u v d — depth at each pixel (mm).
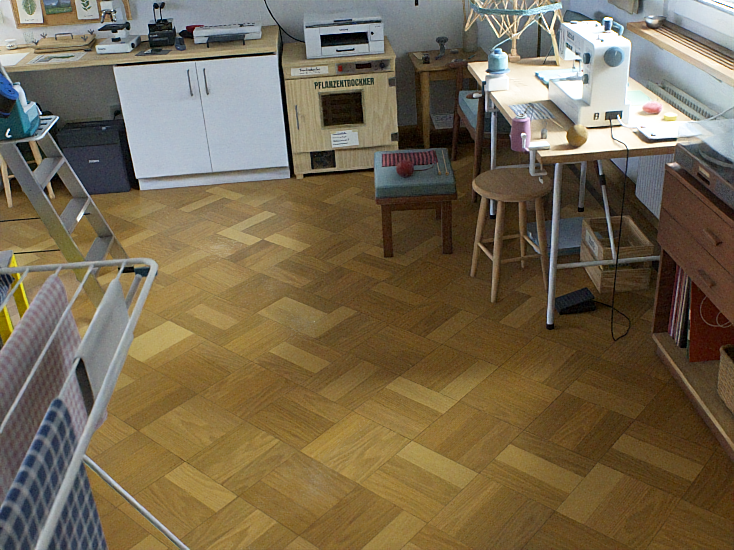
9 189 4501
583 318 3137
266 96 4396
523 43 4931
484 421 2621
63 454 1248
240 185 4616
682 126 2746
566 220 3836
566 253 3609
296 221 4121
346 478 2424
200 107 4399
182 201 4454
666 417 2583
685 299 2668
